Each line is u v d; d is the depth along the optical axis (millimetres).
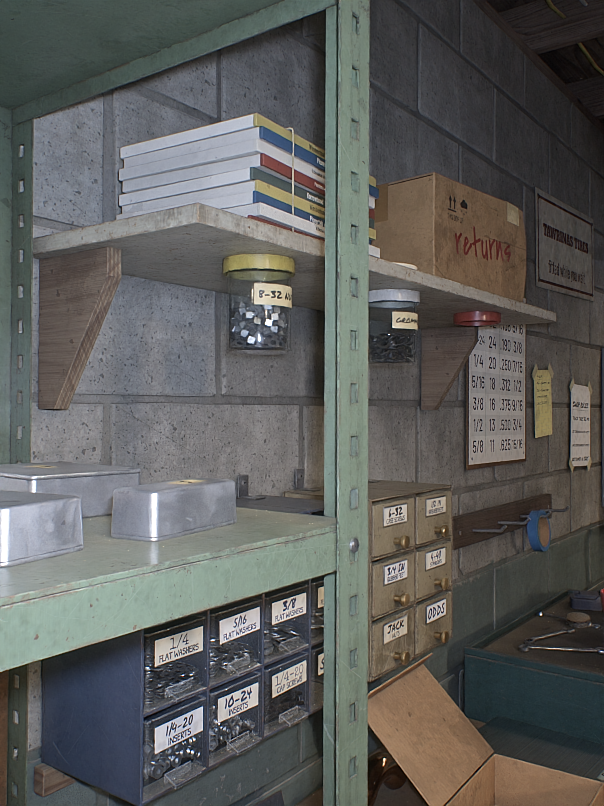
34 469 591
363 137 561
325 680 582
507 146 2014
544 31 2164
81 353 834
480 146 1874
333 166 584
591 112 2680
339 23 539
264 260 832
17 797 816
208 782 1098
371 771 1227
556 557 2307
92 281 814
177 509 484
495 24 1954
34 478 535
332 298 583
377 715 1138
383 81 1503
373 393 1467
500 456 1937
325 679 582
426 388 1599
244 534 496
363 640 558
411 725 1168
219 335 1129
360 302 557
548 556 2262
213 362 1111
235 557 451
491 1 2187
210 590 434
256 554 466
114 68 734
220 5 619
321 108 1333
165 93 1041
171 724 803
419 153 1621
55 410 896
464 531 1730
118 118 974
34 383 874
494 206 1286
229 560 446
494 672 1607
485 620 1885
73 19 643
